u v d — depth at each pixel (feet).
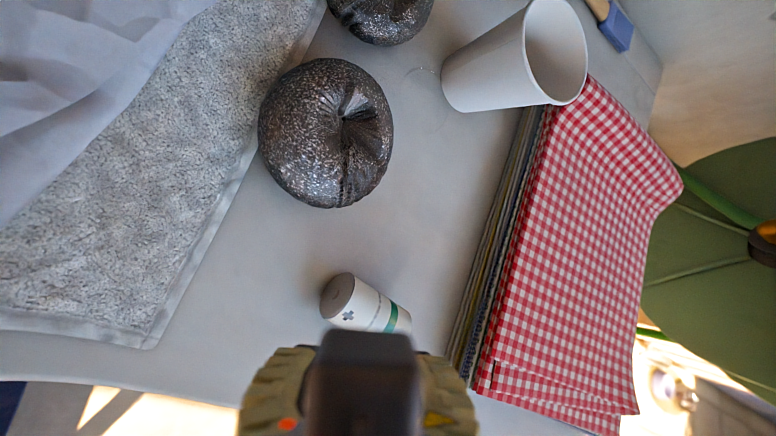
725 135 2.338
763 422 9.934
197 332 0.813
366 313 0.903
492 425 1.277
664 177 1.558
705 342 1.880
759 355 1.777
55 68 0.676
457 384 0.525
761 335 1.796
